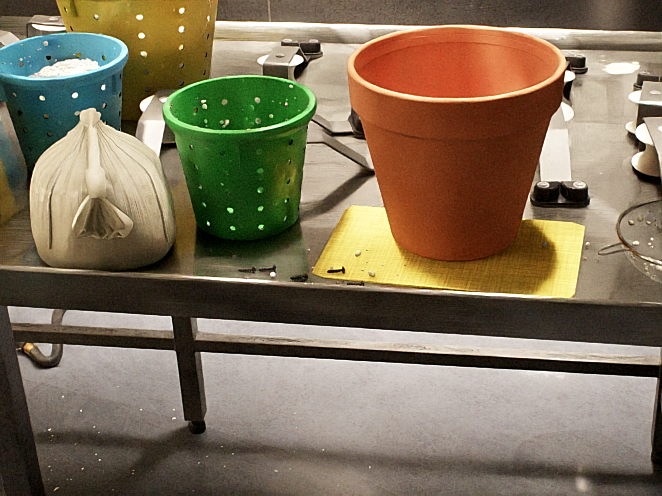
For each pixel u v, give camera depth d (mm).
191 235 1505
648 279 1379
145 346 2406
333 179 1634
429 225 1388
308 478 2355
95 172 1348
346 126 1777
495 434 2451
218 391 2624
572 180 1610
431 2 2814
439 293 1317
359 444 2441
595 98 1860
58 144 1424
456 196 1350
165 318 2898
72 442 2487
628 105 1832
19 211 1577
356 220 1525
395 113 1300
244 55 2076
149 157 1426
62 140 1424
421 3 2814
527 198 1426
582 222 1505
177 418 2544
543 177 1594
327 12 2839
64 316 2925
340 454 2416
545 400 2545
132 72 1778
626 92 1878
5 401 1537
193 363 2401
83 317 2917
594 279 1383
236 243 1483
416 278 1392
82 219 1352
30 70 1708
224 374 2680
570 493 2284
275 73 1859
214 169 1429
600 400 2537
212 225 1487
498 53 1468
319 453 2421
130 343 2408
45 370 2724
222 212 1465
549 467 2353
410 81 1486
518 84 1457
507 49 1459
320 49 2058
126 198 1377
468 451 2407
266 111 1554
